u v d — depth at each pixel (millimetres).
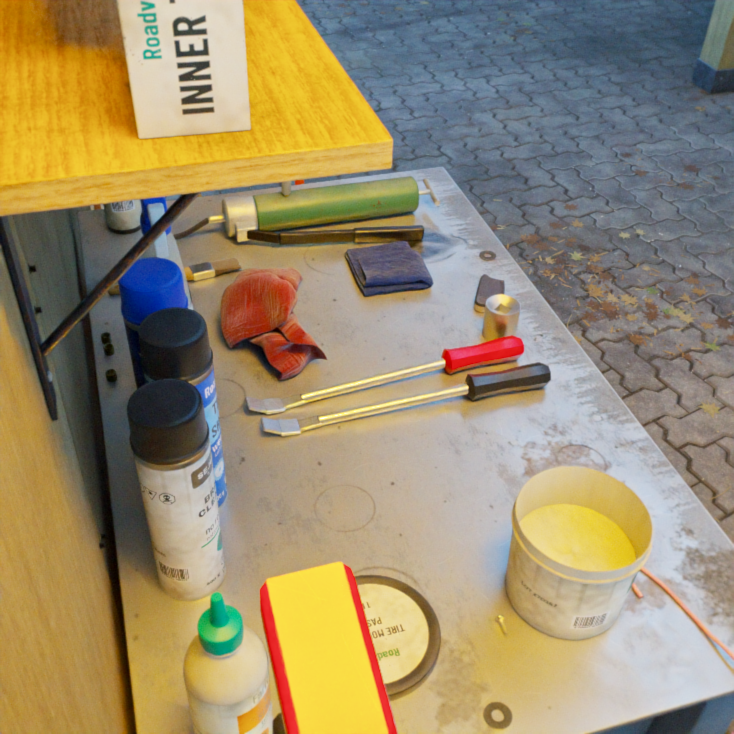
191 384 753
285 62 557
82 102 504
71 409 806
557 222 3150
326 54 568
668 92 4031
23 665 375
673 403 2438
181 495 764
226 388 1097
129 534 922
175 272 875
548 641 839
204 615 650
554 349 1173
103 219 1388
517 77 4121
